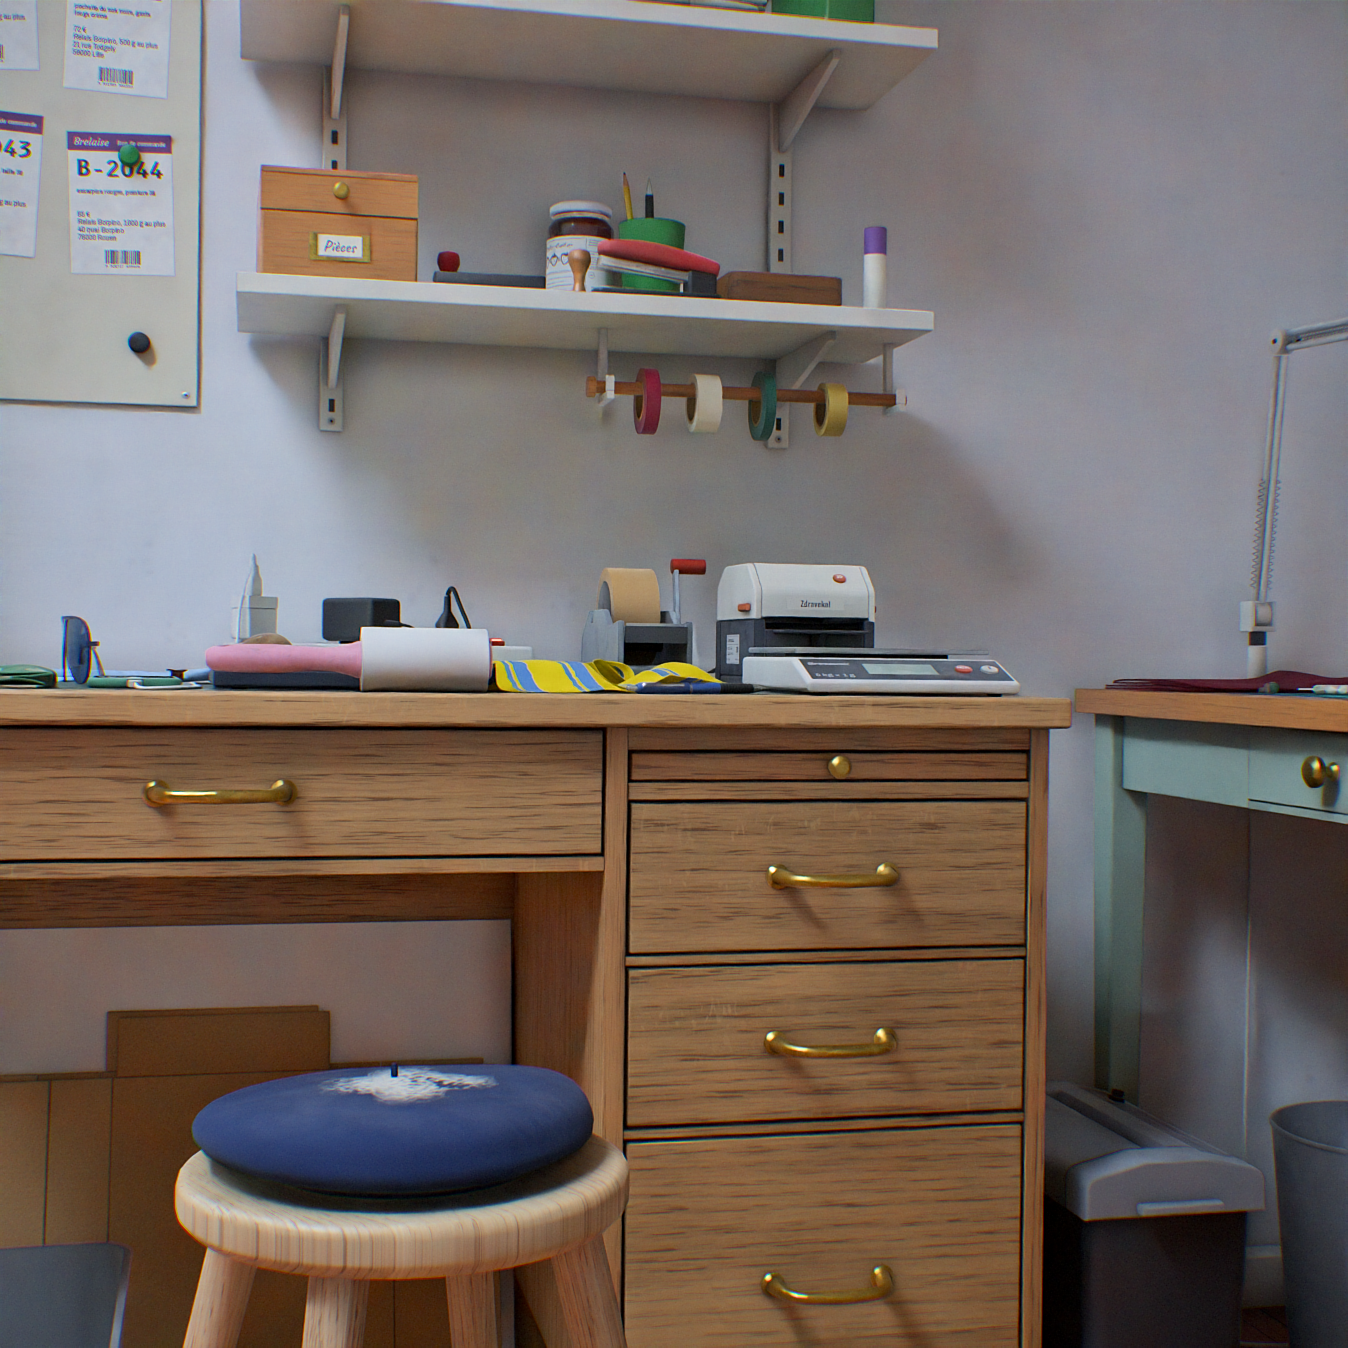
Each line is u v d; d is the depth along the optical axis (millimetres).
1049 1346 1717
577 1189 1149
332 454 2002
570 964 1657
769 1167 1536
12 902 1890
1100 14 2200
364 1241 1064
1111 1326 1639
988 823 1577
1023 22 2178
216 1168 1187
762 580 1872
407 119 2017
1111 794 2111
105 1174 1847
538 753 1490
